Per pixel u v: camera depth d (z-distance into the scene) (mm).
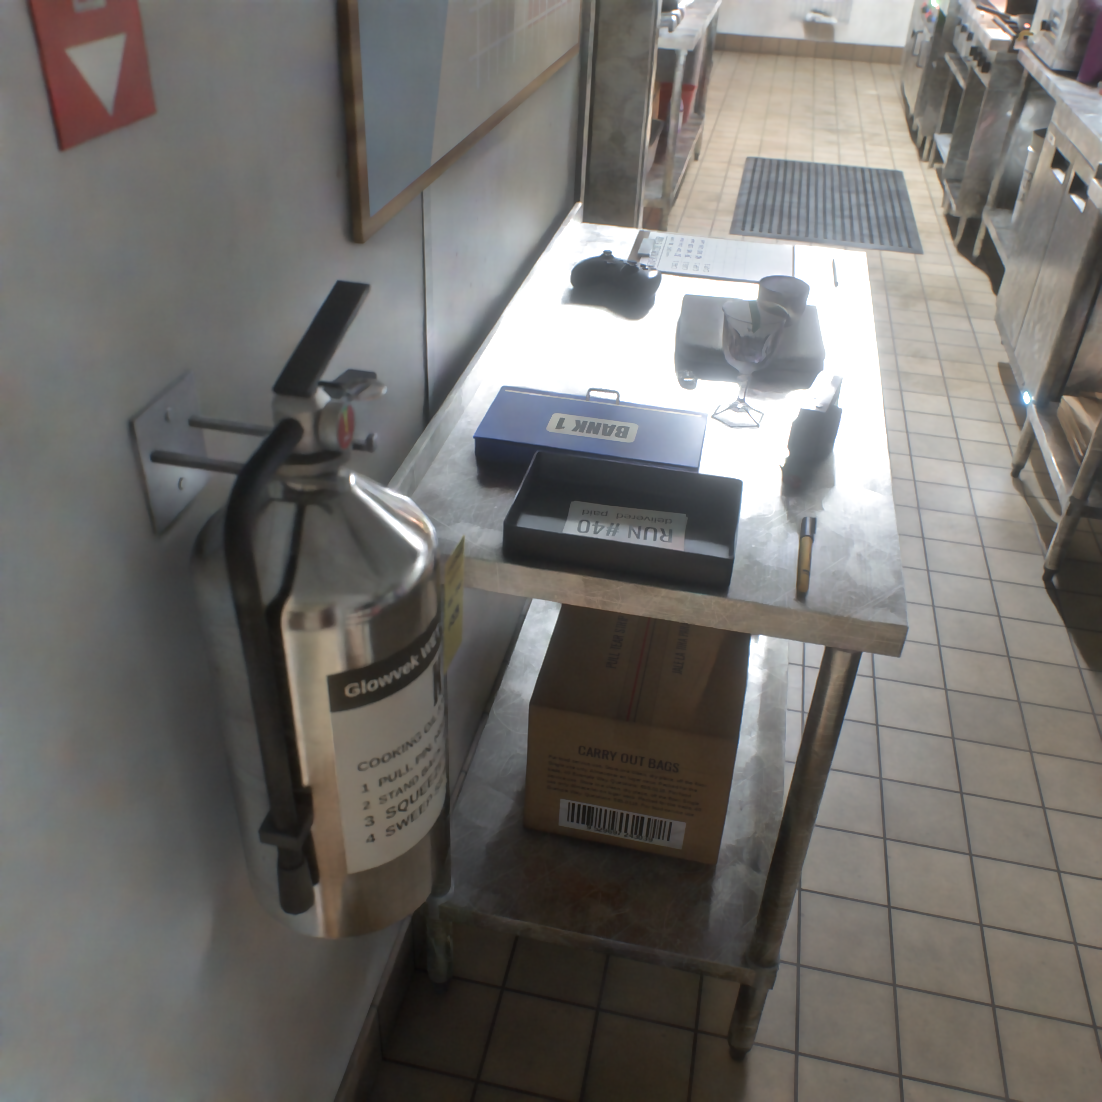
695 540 1173
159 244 679
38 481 595
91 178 600
